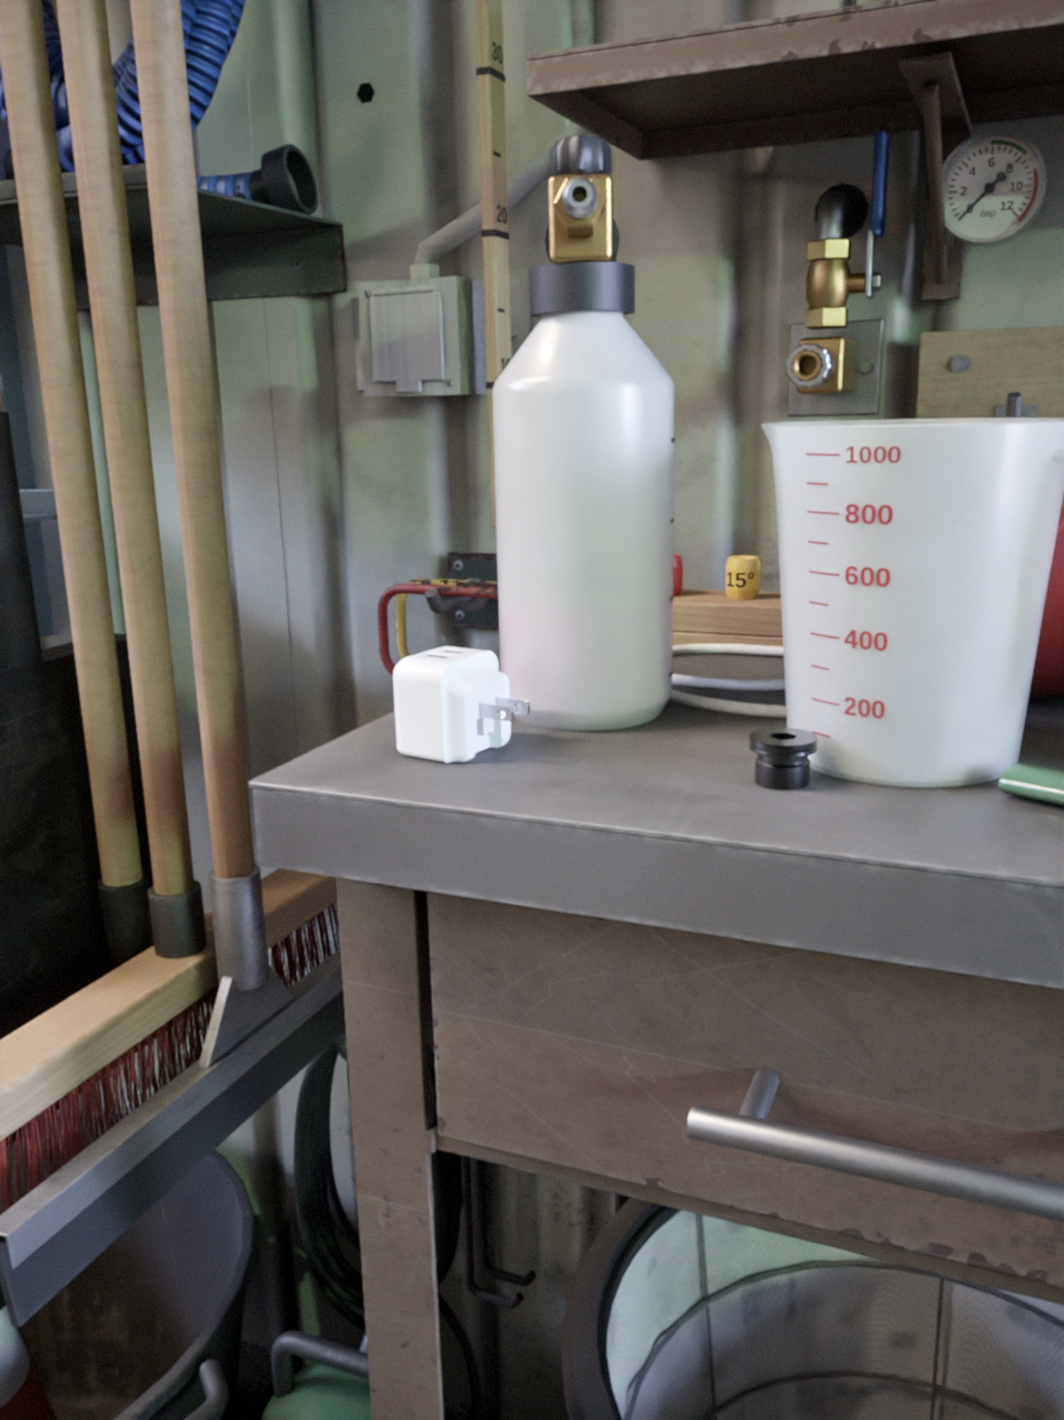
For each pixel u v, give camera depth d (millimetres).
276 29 890
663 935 460
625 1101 485
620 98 704
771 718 574
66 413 739
